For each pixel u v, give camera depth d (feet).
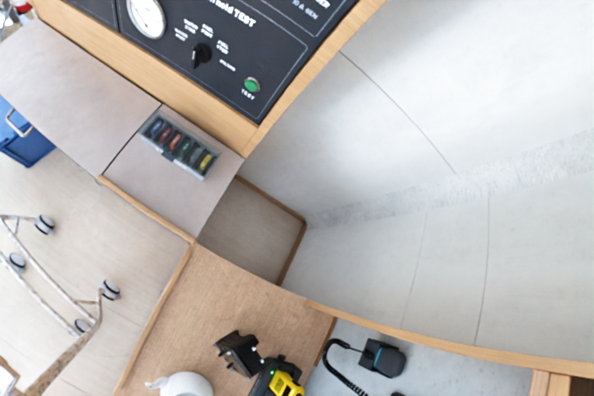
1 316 1.868
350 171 2.849
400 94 1.646
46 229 2.580
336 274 3.156
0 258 1.711
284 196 4.447
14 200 2.490
